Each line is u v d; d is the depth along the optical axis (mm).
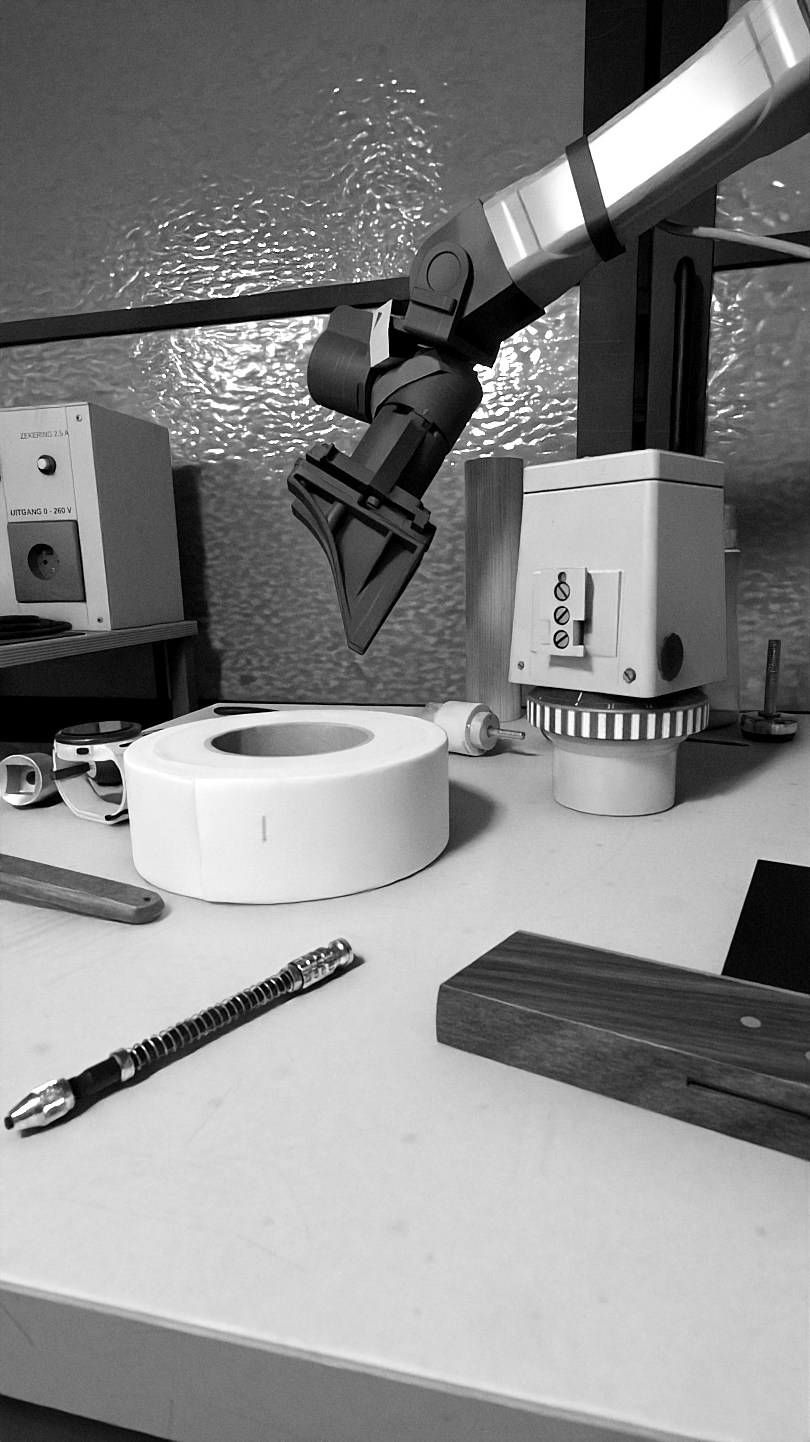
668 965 221
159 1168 174
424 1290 143
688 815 410
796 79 388
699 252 829
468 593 663
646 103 427
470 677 676
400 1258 150
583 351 875
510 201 462
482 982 214
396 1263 149
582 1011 199
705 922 287
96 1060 213
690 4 787
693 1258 148
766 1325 135
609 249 470
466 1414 126
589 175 445
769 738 570
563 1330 135
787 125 419
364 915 300
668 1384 126
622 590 372
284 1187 168
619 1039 189
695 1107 182
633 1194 164
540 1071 202
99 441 792
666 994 206
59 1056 215
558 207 456
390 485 495
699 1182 167
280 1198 165
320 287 928
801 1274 144
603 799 410
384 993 244
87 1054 216
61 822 422
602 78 817
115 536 822
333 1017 232
